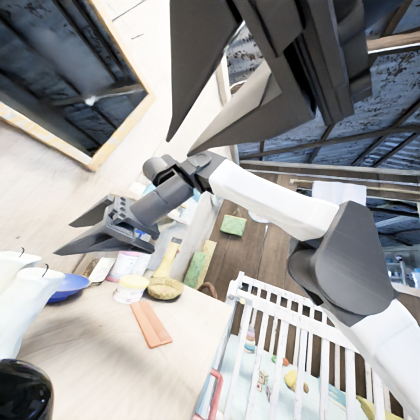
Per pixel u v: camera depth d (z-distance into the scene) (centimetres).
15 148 27.4
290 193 19.4
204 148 9.5
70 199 36.8
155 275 55.3
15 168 27.9
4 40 22.8
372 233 14.0
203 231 131.4
